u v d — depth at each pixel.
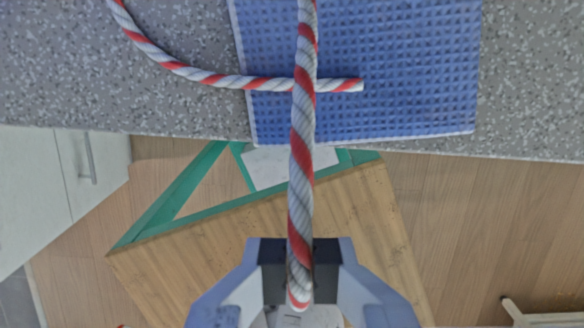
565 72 0.228
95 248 1.381
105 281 1.442
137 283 0.443
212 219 0.407
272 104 0.228
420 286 0.436
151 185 1.272
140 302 0.455
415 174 1.236
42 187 0.719
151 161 1.236
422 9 0.202
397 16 0.206
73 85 0.237
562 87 0.231
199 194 1.282
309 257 0.112
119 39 0.225
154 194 1.285
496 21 0.217
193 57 0.229
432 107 0.222
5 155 0.622
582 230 1.308
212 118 0.244
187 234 0.414
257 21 0.211
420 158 1.213
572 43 0.221
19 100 0.242
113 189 1.005
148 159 1.233
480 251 1.352
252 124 0.234
